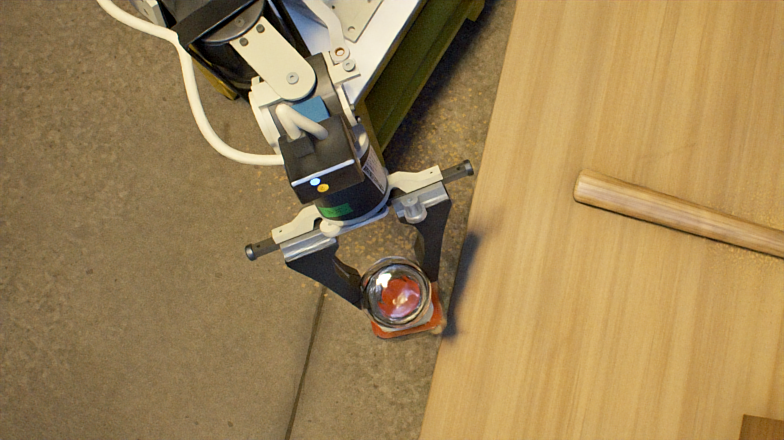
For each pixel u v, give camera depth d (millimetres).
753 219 938
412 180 730
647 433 901
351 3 1234
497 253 934
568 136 955
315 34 1237
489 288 928
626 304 924
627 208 920
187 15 659
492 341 918
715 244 934
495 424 904
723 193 943
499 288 928
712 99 961
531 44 974
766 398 906
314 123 588
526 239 936
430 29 1577
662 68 968
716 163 949
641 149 952
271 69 642
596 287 927
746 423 887
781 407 905
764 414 904
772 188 944
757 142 953
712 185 945
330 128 609
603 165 950
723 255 932
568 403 907
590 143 954
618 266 931
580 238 936
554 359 914
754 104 960
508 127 958
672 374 911
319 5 667
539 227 938
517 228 938
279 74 640
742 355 914
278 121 645
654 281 928
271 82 639
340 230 718
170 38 644
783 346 915
